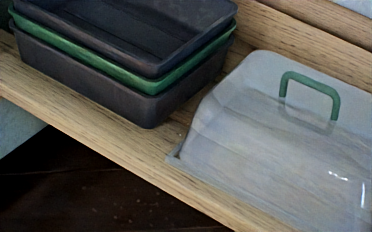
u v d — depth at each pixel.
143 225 1.373
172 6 1.144
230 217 0.936
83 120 1.035
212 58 1.069
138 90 1.001
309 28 1.137
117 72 1.008
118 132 1.024
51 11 1.136
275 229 0.920
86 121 1.034
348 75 1.128
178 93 1.041
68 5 1.155
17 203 1.384
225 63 1.159
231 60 1.166
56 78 1.083
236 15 1.197
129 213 1.392
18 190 1.408
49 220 1.361
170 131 1.034
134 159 0.990
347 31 1.195
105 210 1.392
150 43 1.101
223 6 1.101
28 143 1.503
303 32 1.144
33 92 1.069
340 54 1.123
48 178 1.438
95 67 1.029
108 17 1.140
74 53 1.040
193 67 1.047
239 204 0.946
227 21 1.082
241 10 1.189
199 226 1.384
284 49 1.172
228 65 1.156
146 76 0.986
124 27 1.125
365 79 1.115
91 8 1.154
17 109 1.307
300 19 1.233
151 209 1.404
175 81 1.020
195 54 1.032
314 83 0.952
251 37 1.196
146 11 1.161
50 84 1.086
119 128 1.030
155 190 1.440
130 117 1.031
